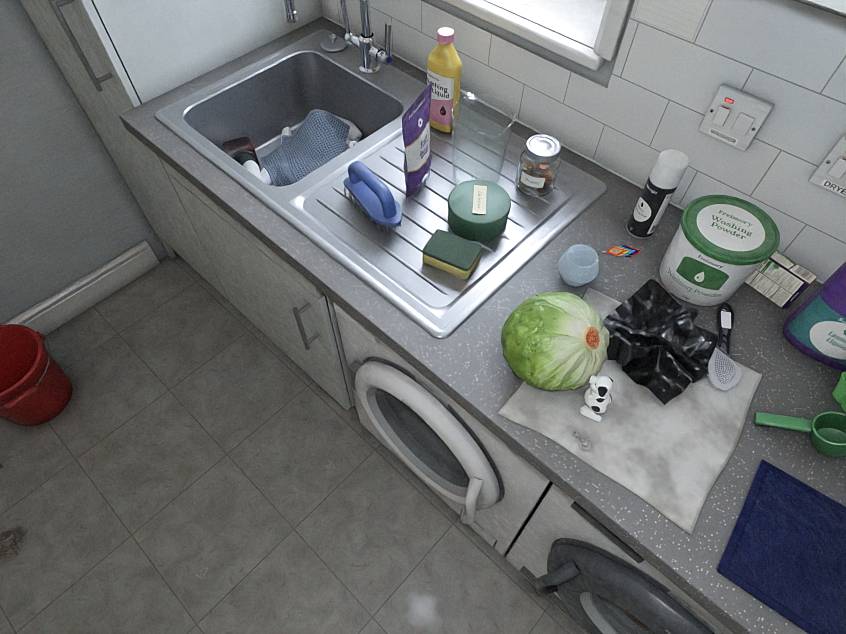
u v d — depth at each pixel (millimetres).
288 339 1614
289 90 1434
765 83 849
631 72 985
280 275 1271
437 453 1452
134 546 1581
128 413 1814
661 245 1028
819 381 867
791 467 789
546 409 836
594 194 1099
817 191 892
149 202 1793
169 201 1588
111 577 1535
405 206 1089
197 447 1749
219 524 1616
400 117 1241
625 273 989
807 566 711
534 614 1487
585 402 811
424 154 1059
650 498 761
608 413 833
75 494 1664
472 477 1139
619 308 926
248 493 1667
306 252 1014
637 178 1112
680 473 781
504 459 1080
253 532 1603
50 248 1830
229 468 1710
